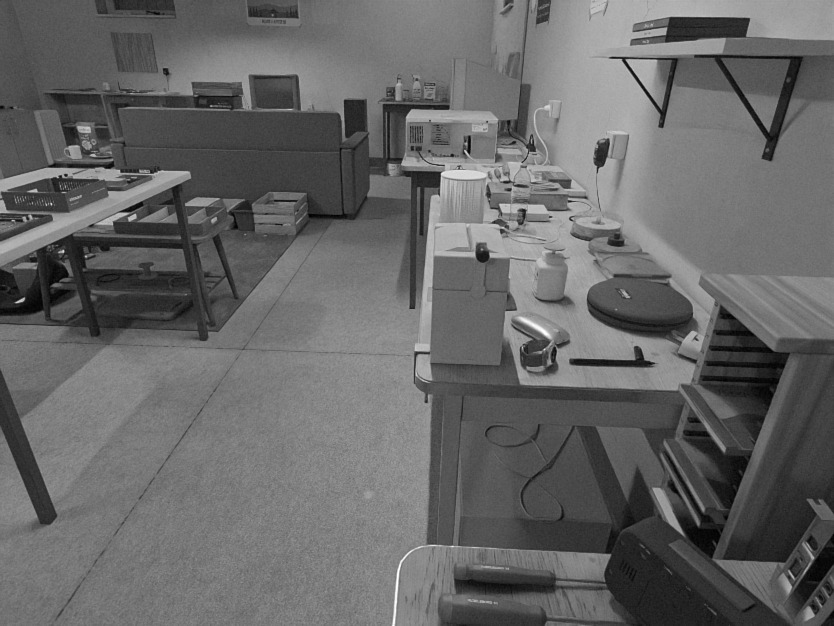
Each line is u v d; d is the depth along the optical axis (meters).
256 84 5.401
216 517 1.468
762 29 0.878
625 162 1.502
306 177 4.042
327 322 2.568
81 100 6.159
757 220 0.874
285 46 5.824
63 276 2.813
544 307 1.012
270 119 3.897
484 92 3.116
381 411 1.924
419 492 1.566
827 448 0.518
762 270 0.856
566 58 2.263
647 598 0.424
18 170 5.220
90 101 6.159
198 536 1.409
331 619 1.206
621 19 1.578
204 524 1.446
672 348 0.873
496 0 5.219
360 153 4.252
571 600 0.460
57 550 1.362
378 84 5.949
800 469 0.531
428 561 0.494
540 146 2.779
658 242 1.260
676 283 1.136
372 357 2.272
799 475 0.534
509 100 3.161
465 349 0.804
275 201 4.136
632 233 1.430
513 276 1.156
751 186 0.894
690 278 1.096
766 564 0.497
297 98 5.432
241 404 1.949
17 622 1.188
